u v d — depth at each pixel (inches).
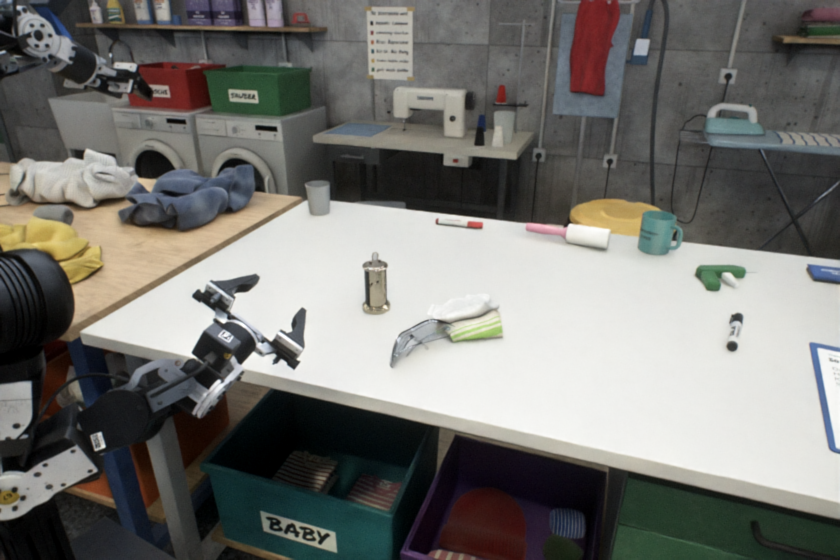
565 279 52.13
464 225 63.92
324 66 149.46
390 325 44.47
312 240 60.41
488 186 147.97
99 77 38.30
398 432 65.90
